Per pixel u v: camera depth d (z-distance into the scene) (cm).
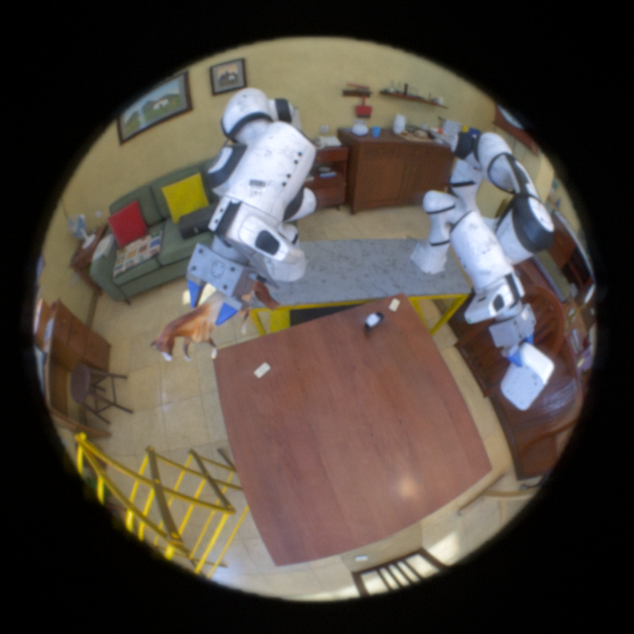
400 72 121.4
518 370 31.8
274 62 100.9
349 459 57.2
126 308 175.5
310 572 76.9
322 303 96.2
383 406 64.8
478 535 73.4
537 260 84.3
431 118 177.7
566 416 58.0
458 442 56.9
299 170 25.0
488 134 33.9
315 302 94.9
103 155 100.5
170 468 110.3
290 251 25.9
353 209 220.2
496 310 28.6
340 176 198.3
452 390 65.9
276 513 48.8
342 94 145.2
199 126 134.9
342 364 72.1
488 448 111.8
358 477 54.3
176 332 26.2
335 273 102.1
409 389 67.1
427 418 62.0
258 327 108.7
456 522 87.2
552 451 62.4
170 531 24.1
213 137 149.6
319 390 67.9
